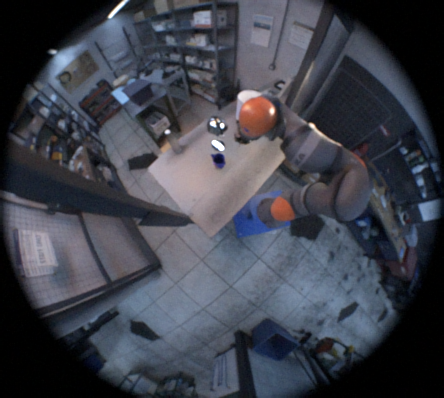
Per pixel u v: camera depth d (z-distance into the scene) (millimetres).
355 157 255
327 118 1324
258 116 318
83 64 1101
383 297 1068
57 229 618
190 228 1823
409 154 481
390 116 490
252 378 485
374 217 1473
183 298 1530
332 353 864
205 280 1614
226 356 1018
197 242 1768
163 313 1439
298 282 1536
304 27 537
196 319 1423
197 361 1117
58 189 105
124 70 2096
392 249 814
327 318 1247
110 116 2664
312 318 1299
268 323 1255
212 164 1036
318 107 1314
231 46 1271
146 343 1201
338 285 1430
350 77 668
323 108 1263
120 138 2362
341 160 269
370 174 224
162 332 1317
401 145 572
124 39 1351
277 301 1472
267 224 985
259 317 1407
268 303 1472
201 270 1656
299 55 902
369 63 376
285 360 915
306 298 1442
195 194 973
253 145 1078
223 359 978
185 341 1275
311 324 1259
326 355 881
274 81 1400
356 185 228
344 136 1281
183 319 1418
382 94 481
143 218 386
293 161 346
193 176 1013
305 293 1468
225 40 1278
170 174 1024
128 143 2299
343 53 514
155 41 1483
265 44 1020
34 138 454
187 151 1077
